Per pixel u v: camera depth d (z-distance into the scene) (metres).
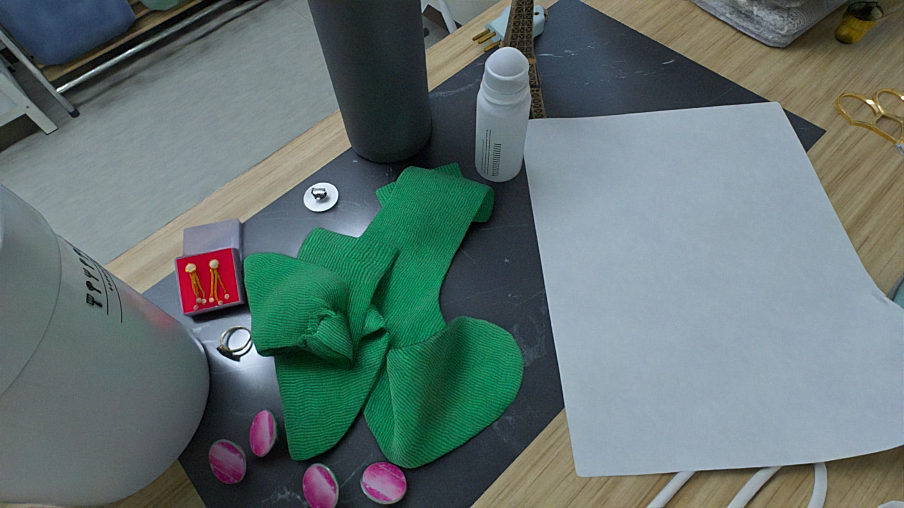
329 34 0.317
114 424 0.253
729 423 0.299
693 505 0.285
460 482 0.297
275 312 0.321
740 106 0.424
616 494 0.290
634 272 0.356
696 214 0.375
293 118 1.675
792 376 0.311
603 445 0.302
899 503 0.275
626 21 0.487
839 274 0.346
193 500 0.303
